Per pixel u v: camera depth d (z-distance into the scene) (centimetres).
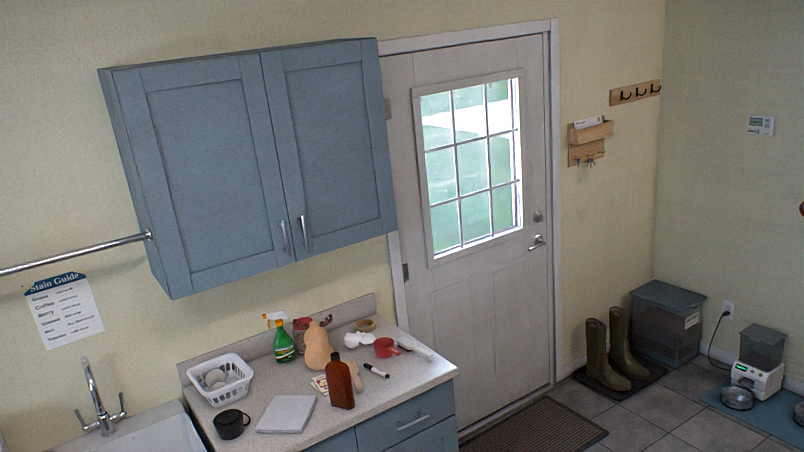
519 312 337.3
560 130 320.3
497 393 344.4
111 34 197.3
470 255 307.3
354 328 268.9
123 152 197.5
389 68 256.1
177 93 183.1
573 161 329.4
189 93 185.0
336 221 223.9
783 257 324.2
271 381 235.5
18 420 210.4
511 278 327.1
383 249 276.9
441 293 302.7
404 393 220.0
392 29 252.2
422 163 275.8
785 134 306.4
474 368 328.7
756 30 304.5
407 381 226.3
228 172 197.5
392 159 268.0
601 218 356.6
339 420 208.4
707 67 330.8
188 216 193.9
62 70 192.4
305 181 213.1
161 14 203.9
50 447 218.4
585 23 311.4
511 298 331.0
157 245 192.0
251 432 207.1
